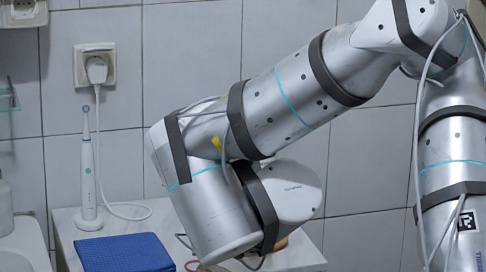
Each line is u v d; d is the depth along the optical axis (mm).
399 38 1238
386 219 2275
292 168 1436
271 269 1808
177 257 1838
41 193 1998
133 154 2029
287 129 1357
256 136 1365
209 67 2010
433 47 1210
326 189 2198
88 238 1894
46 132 1955
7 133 1932
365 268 2308
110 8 1905
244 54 2023
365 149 2190
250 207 1425
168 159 1417
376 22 1269
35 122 1941
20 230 1934
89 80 1898
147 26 1940
